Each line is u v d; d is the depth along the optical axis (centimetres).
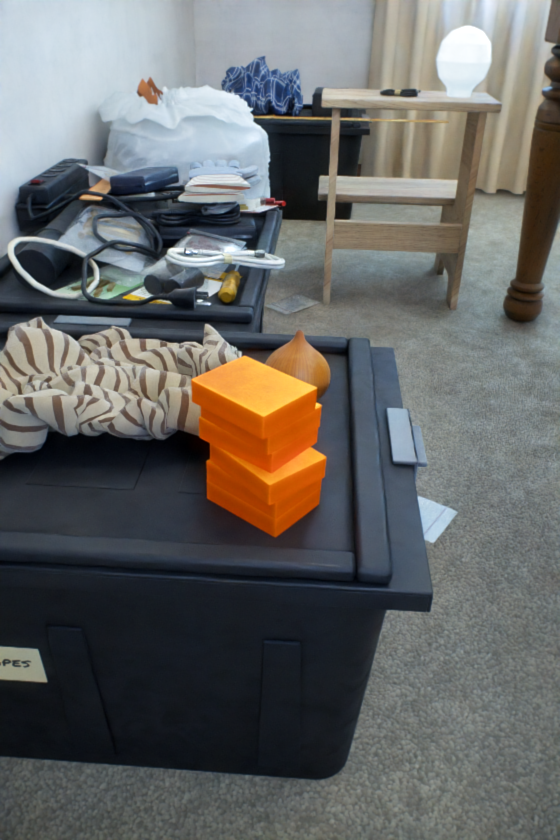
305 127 232.8
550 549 105.7
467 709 81.7
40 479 64.6
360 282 200.9
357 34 272.0
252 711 67.3
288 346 74.6
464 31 156.8
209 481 61.6
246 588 54.5
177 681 65.4
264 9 269.8
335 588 53.9
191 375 73.4
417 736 78.8
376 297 191.1
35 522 59.7
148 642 62.4
